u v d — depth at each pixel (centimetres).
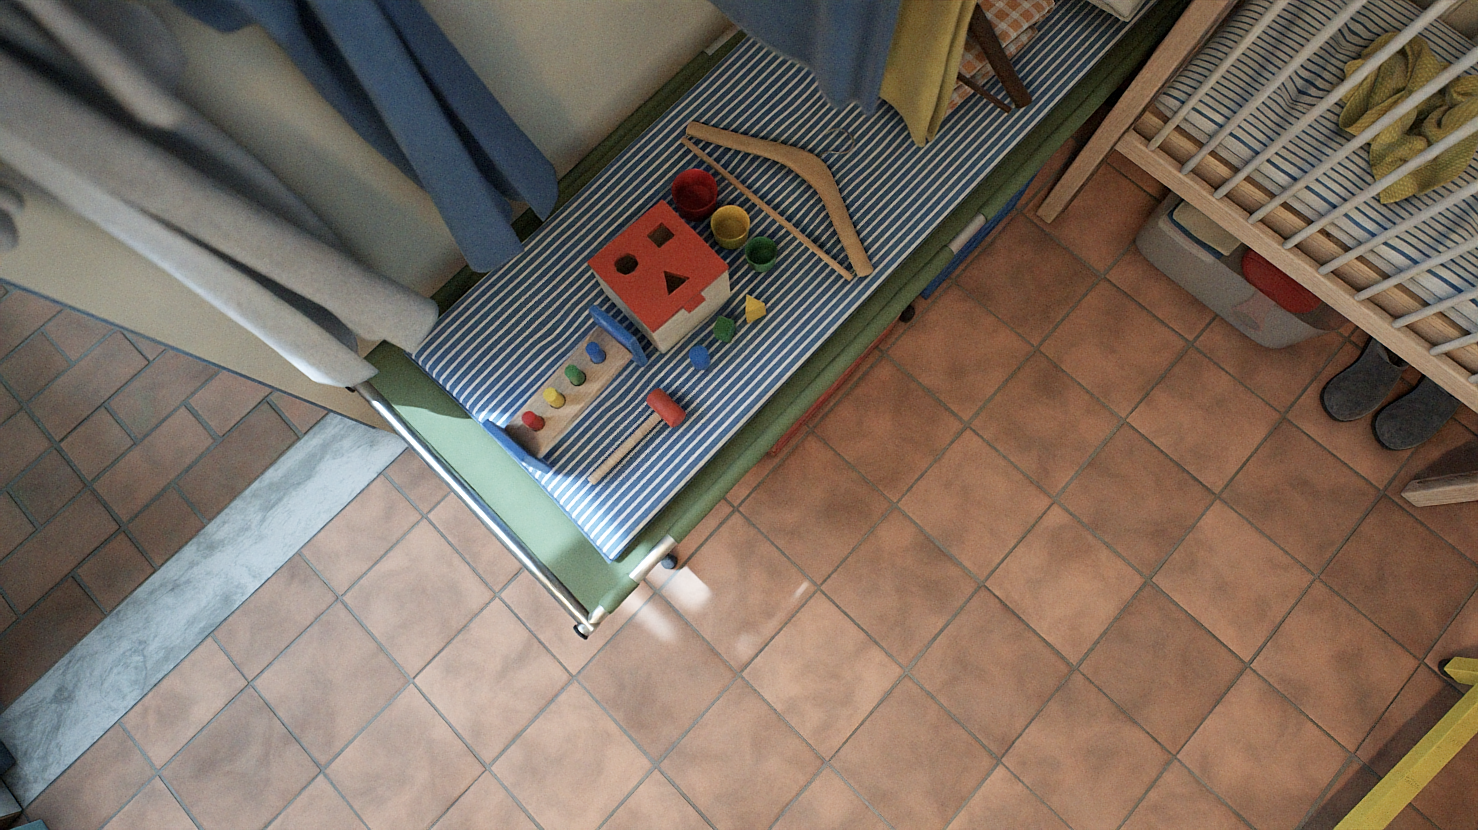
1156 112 132.8
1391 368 150.8
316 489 160.8
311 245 83.0
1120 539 152.5
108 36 62.1
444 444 120.5
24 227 72.9
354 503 159.9
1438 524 150.9
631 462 115.4
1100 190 171.2
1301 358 160.2
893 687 147.5
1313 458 154.9
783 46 87.3
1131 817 140.3
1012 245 168.7
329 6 65.7
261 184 84.6
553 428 110.1
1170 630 147.9
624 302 109.8
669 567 151.2
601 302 122.8
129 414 166.6
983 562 152.4
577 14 109.3
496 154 94.9
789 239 125.0
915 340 164.2
